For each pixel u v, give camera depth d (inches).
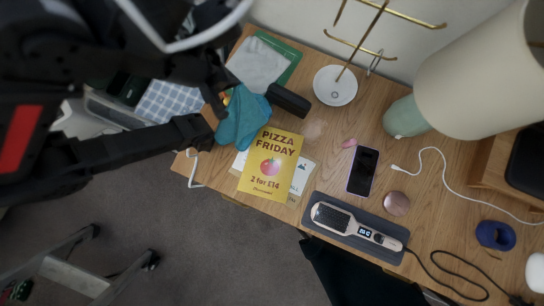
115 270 50.12
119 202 52.36
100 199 52.47
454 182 23.76
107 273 50.03
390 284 30.84
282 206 23.43
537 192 19.81
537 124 15.93
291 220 23.21
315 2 20.92
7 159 8.96
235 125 20.79
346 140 24.47
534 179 19.98
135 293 49.40
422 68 15.74
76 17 6.41
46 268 39.45
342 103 24.39
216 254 50.58
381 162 24.10
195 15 9.51
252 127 22.13
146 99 35.52
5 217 51.90
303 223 23.02
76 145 12.89
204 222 51.64
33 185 10.82
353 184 23.43
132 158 15.39
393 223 23.00
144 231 51.37
